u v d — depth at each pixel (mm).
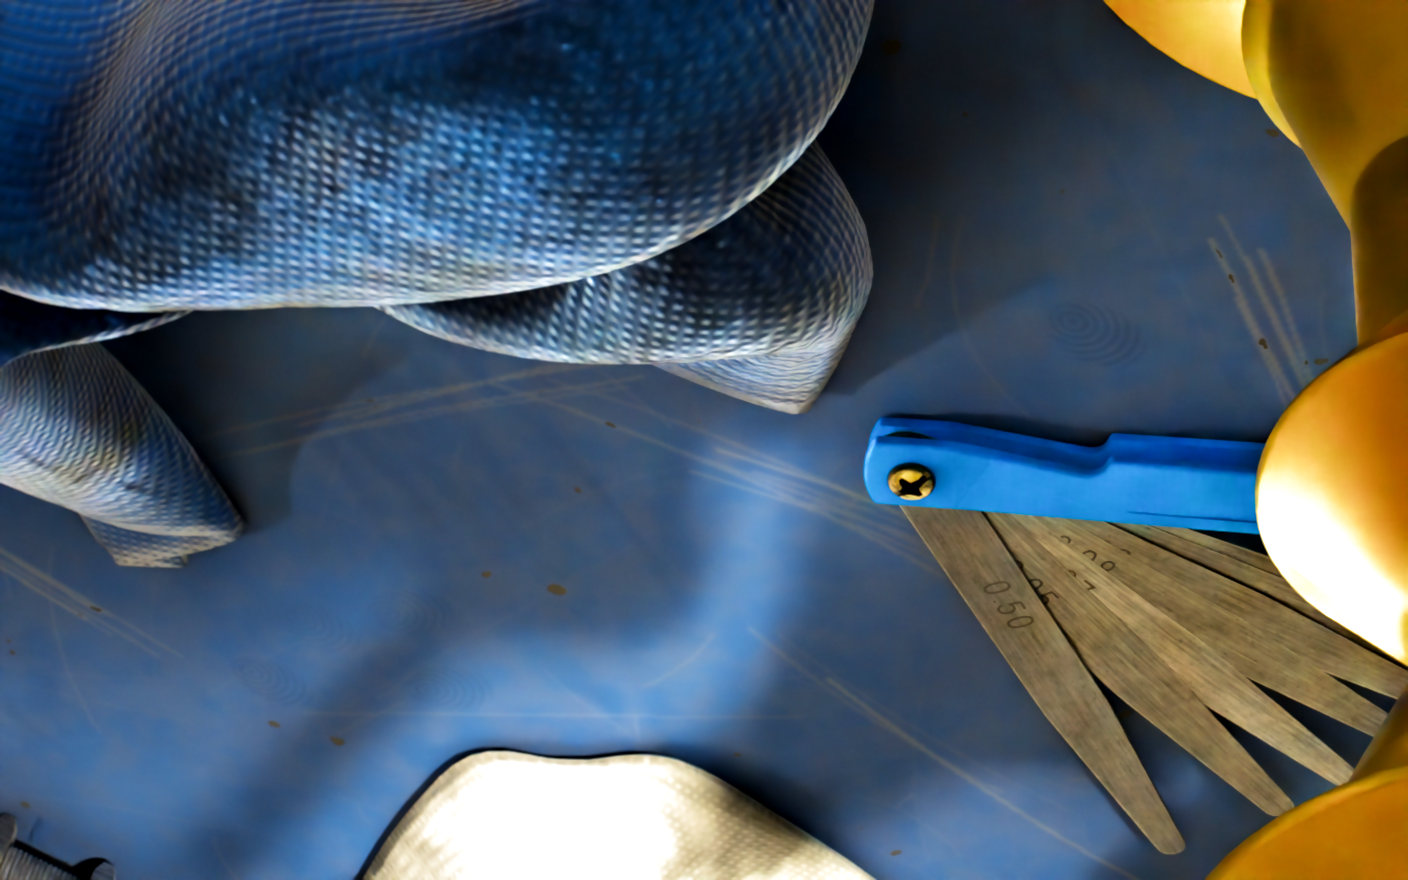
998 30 325
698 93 255
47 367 318
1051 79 329
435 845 425
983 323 356
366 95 250
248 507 383
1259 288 352
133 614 400
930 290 353
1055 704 402
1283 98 257
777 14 258
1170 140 335
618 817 417
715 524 383
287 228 263
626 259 266
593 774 414
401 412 369
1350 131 242
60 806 436
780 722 412
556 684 408
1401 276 225
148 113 260
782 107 262
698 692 408
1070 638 393
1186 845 432
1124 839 431
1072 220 344
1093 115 333
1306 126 251
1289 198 341
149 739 422
